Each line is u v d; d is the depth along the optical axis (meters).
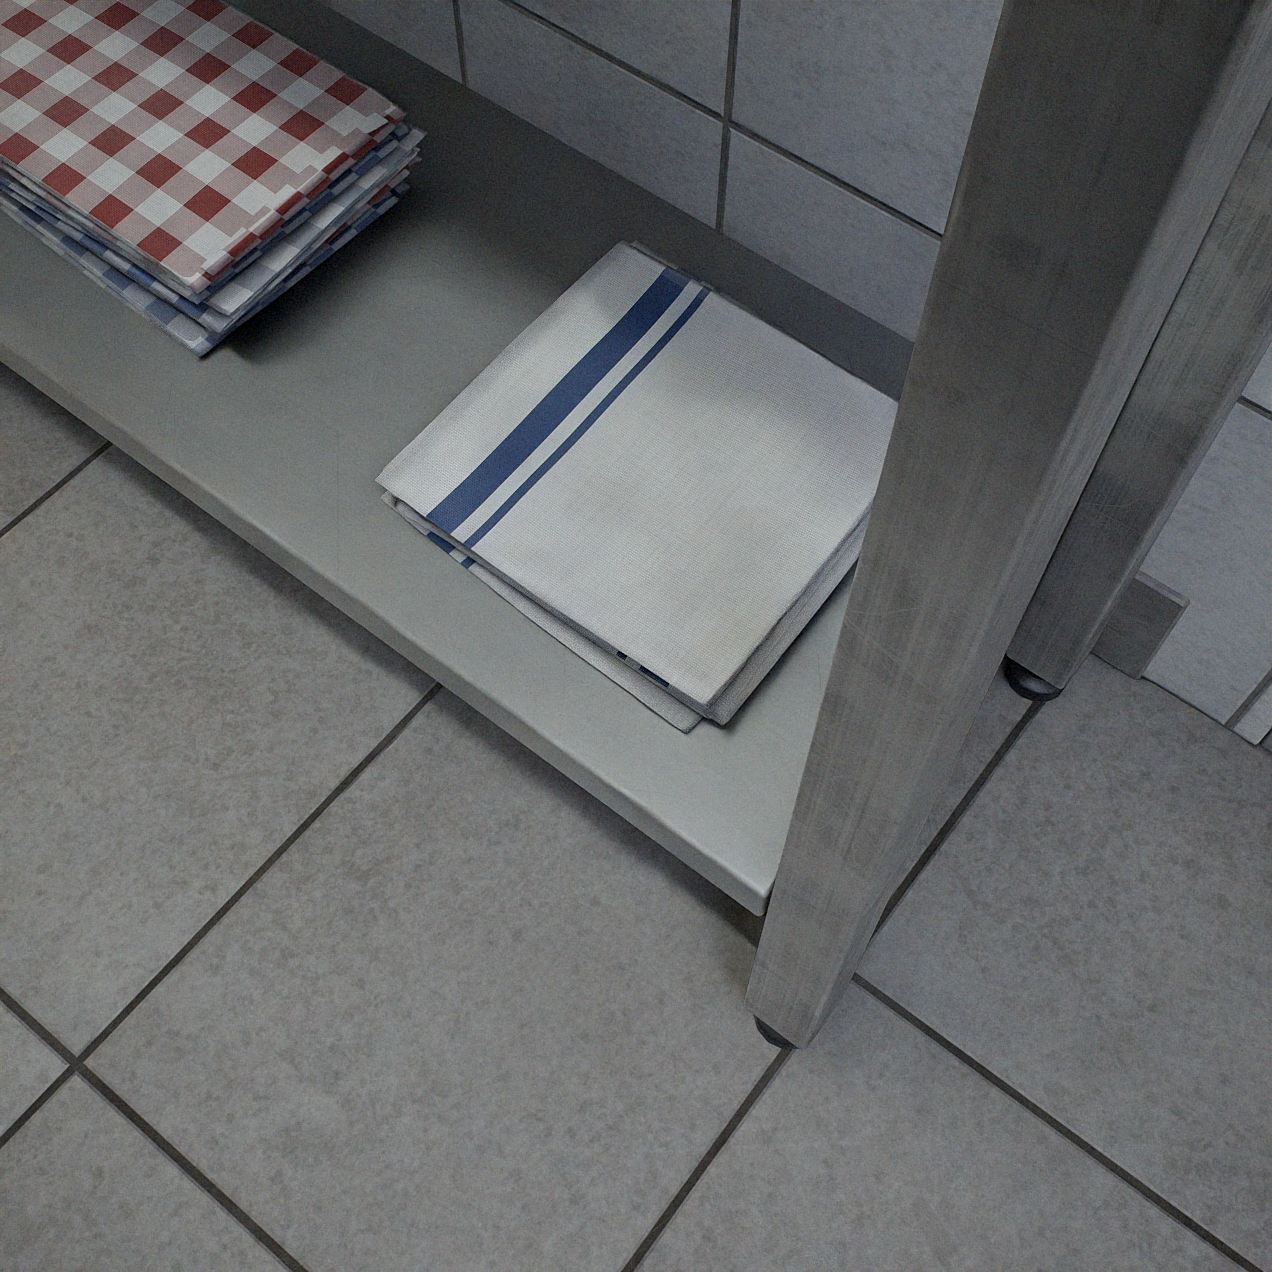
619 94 0.840
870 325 0.795
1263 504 0.748
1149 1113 0.788
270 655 0.919
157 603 0.936
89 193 0.761
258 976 0.819
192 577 0.946
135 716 0.897
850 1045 0.804
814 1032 0.748
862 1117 0.785
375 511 0.733
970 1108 0.788
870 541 0.377
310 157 0.778
